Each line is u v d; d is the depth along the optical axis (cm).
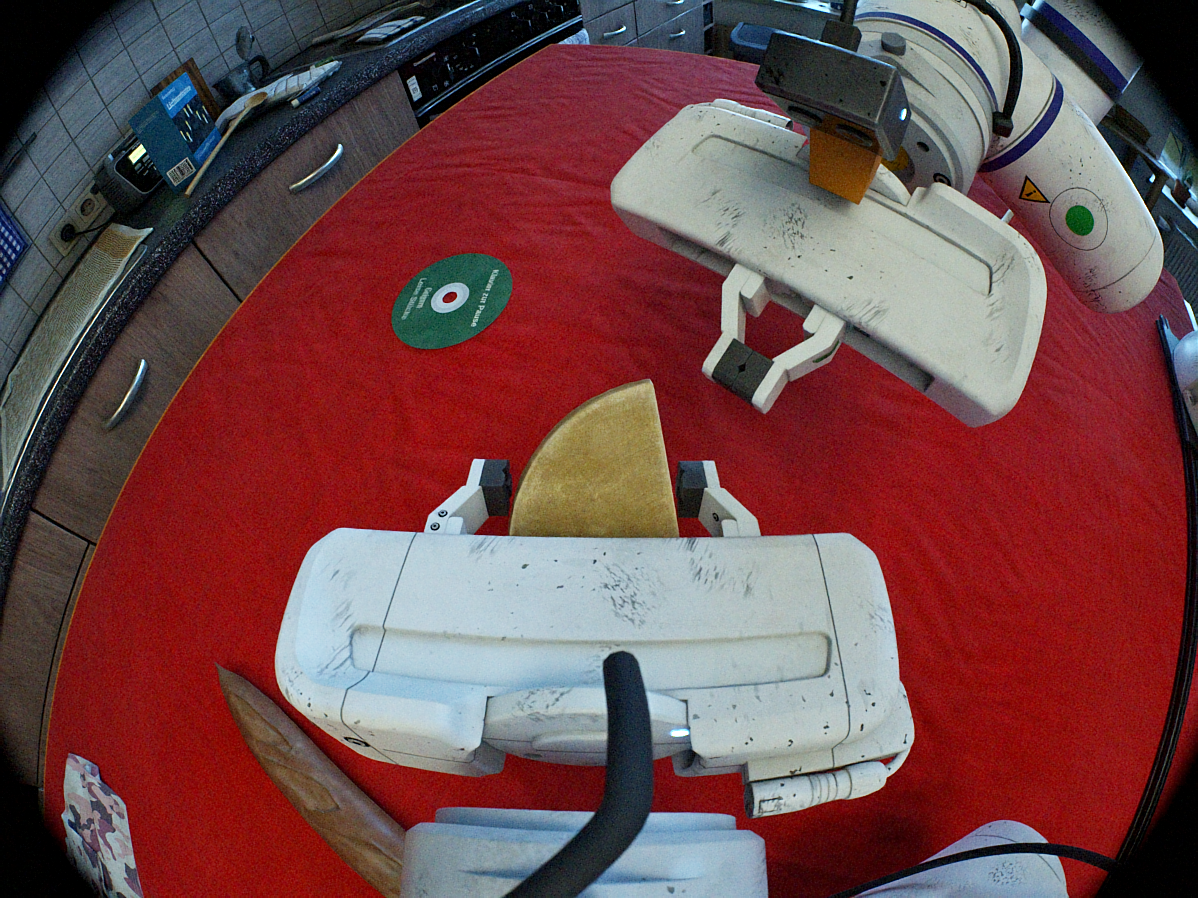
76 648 32.1
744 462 34.1
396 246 49.5
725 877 7.3
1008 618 26.1
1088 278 18.5
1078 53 12.6
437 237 49.1
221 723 28.7
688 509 20.2
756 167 19.1
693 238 20.0
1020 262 13.3
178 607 33.6
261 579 34.1
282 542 35.4
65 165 41.6
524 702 11.3
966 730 23.5
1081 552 26.6
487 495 19.7
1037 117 13.8
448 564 15.5
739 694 12.3
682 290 41.5
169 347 51.6
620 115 57.3
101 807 22.0
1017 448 31.5
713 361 19.6
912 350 15.7
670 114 56.3
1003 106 14.4
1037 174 16.2
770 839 22.9
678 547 16.1
